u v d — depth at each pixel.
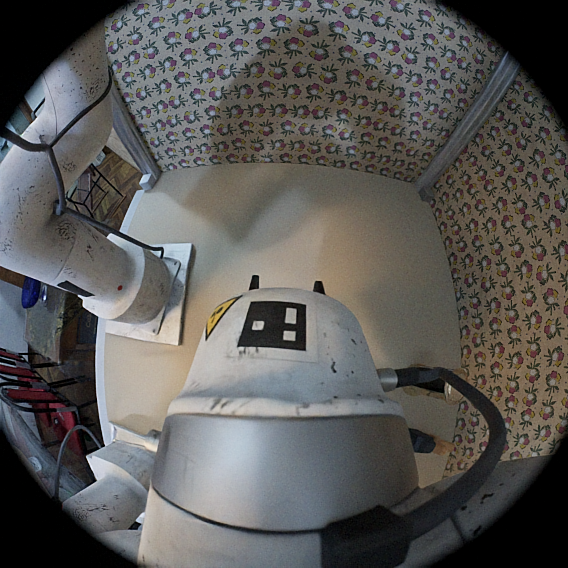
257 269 0.297
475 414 0.182
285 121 0.272
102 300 0.168
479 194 0.215
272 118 0.265
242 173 0.358
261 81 0.193
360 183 0.366
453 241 0.305
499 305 0.189
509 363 0.147
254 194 0.341
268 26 0.099
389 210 0.349
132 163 1.027
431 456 0.201
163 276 0.249
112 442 0.171
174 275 0.272
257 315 0.062
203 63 0.145
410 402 0.241
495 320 0.194
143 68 0.116
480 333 0.225
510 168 0.127
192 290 0.282
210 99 0.214
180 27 0.071
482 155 0.179
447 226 0.319
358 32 0.095
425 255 0.323
